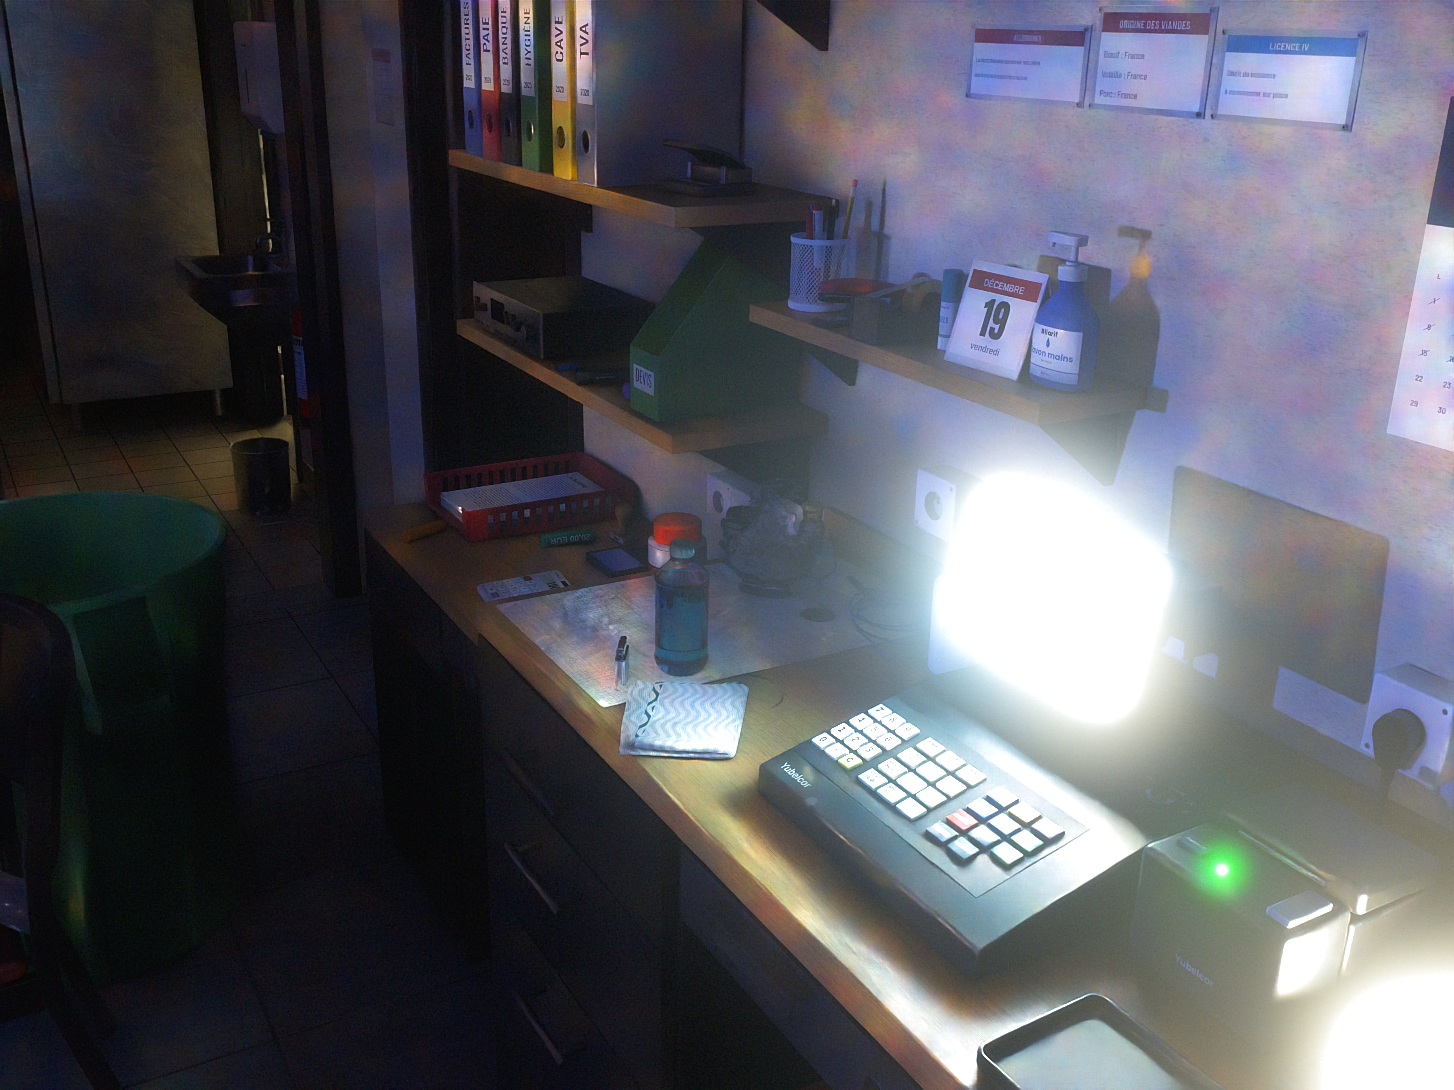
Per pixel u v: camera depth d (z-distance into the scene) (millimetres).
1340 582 1372
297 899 2837
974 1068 1066
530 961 1923
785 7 1918
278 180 4951
